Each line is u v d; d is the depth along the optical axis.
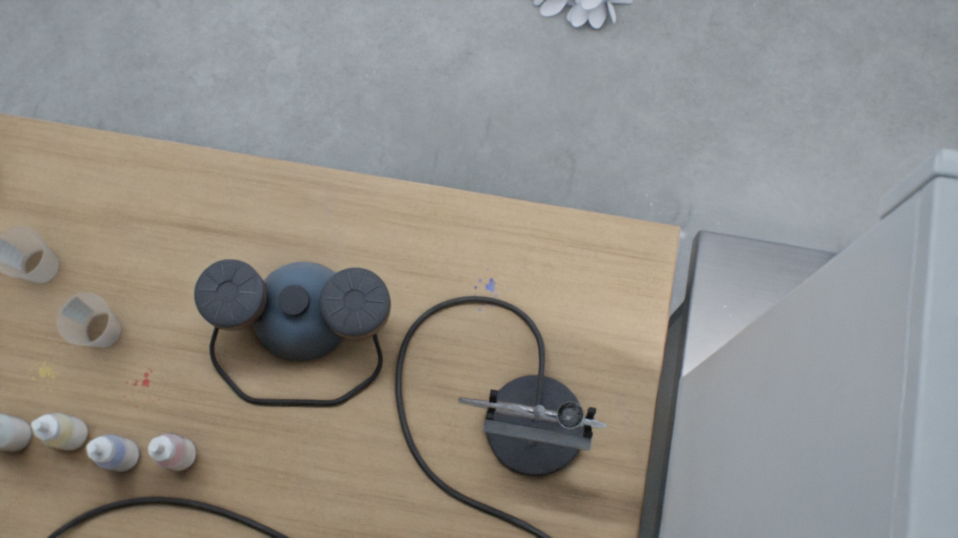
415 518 1.156
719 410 0.943
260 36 2.280
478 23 2.277
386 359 1.198
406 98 2.239
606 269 1.218
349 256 1.227
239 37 2.280
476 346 1.200
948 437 0.496
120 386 1.197
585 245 1.225
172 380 1.197
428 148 2.212
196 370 1.199
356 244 1.231
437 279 1.219
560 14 2.278
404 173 2.200
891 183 2.175
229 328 1.138
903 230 0.559
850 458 0.581
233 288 1.138
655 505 1.232
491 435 1.164
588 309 1.207
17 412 1.192
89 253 1.234
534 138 2.213
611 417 1.178
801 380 0.701
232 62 2.267
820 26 2.260
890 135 2.199
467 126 2.222
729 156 2.195
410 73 2.253
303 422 1.183
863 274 0.612
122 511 1.164
